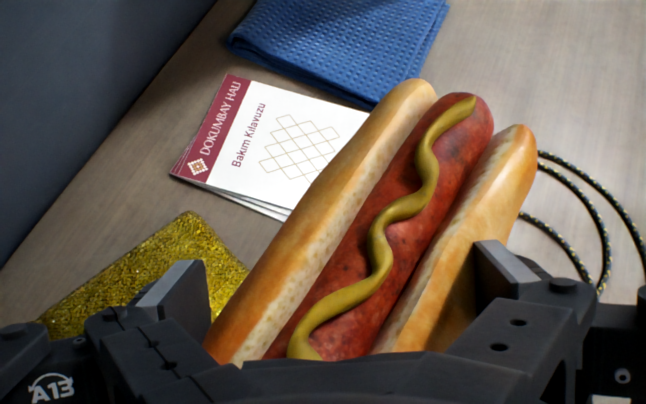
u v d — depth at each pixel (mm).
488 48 473
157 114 401
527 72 464
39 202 348
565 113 445
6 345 103
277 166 382
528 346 76
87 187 365
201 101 411
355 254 147
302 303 146
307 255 146
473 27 485
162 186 372
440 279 141
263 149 388
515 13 501
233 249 354
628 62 485
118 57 366
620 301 365
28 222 345
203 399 64
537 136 429
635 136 441
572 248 377
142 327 93
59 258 339
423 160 152
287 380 84
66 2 296
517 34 487
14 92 287
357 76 426
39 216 354
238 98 409
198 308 147
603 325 102
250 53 432
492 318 85
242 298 147
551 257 376
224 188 369
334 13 463
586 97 457
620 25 510
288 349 131
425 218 152
